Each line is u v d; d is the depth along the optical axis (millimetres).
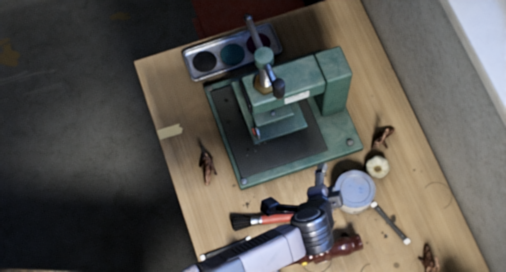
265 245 983
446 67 1214
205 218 1426
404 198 1416
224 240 1408
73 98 2533
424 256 1373
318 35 1557
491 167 1171
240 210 1428
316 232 1009
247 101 1284
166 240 2330
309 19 1573
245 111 1376
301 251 1012
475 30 1038
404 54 1413
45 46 2616
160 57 1561
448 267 1363
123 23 2630
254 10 2004
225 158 1469
